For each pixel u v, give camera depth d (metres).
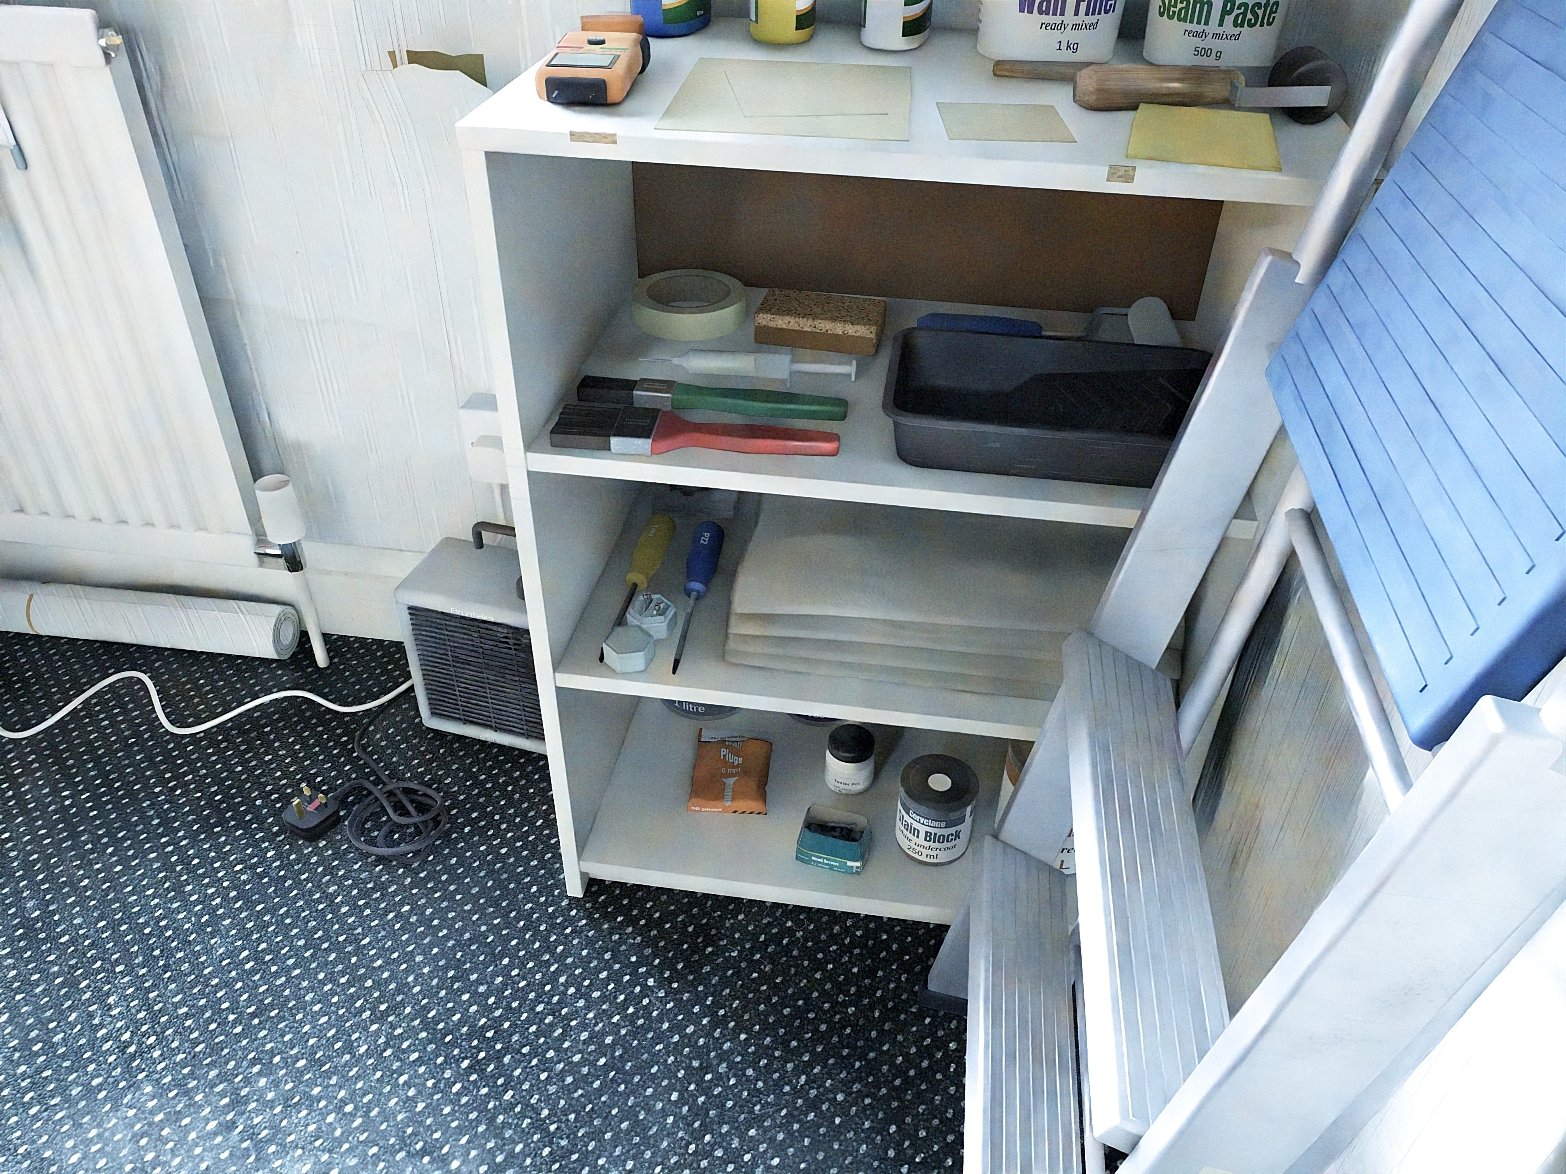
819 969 1.135
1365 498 0.497
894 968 1.138
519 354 0.852
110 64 1.057
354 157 1.158
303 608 1.417
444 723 1.360
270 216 1.209
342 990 1.106
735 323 1.065
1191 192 0.698
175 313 1.197
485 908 1.185
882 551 1.024
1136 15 0.985
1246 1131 0.482
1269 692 0.888
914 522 1.074
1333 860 0.728
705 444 0.891
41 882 1.200
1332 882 0.726
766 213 1.105
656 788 1.250
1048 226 1.074
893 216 1.089
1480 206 0.484
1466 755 0.356
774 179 1.085
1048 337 0.952
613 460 0.881
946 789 1.145
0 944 1.139
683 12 0.931
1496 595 0.392
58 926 1.157
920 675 1.012
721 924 1.175
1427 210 0.526
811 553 1.028
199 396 1.254
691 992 1.112
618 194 1.062
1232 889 0.929
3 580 1.494
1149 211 1.053
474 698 1.390
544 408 0.920
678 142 0.724
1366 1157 0.638
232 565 1.386
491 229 0.780
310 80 1.119
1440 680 0.408
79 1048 1.054
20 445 1.324
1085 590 0.980
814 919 1.182
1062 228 1.073
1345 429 0.534
